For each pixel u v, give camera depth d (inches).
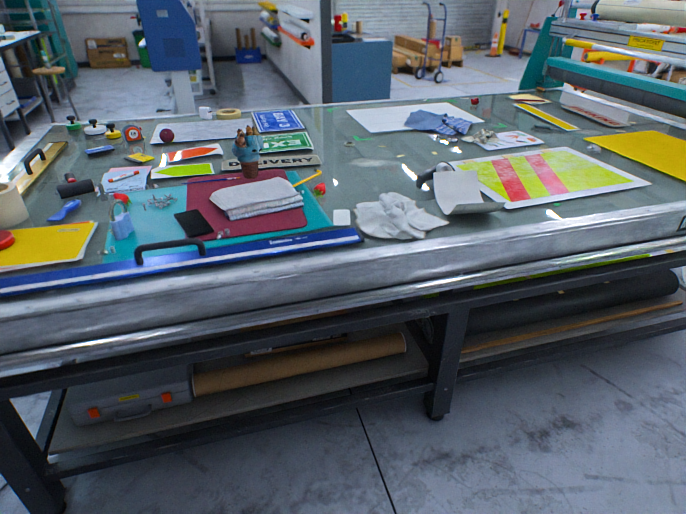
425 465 63.53
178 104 190.19
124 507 58.52
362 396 63.20
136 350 63.82
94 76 303.73
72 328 39.55
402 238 47.81
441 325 59.67
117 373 41.34
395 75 306.92
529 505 58.75
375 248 46.45
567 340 85.19
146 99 248.25
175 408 60.51
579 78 98.82
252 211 52.23
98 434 57.09
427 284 46.97
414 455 64.85
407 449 65.66
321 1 174.71
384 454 64.98
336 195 58.47
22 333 38.46
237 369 62.30
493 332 73.34
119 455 55.46
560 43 108.66
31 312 37.72
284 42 270.90
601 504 58.86
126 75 306.73
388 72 212.78
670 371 78.55
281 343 45.08
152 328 44.70
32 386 39.50
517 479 61.77
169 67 180.06
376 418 70.24
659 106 82.18
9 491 60.33
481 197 57.96
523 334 72.02
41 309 38.00
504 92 107.48
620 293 76.07
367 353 66.19
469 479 61.77
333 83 208.30
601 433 67.95
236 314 46.70
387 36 379.53
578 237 51.66
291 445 66.22
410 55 303.13
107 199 56.21
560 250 51.97
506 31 403.68
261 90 267.43
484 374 67.63
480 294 50.17
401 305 48.50
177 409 60.37
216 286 41.44
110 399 57.01
